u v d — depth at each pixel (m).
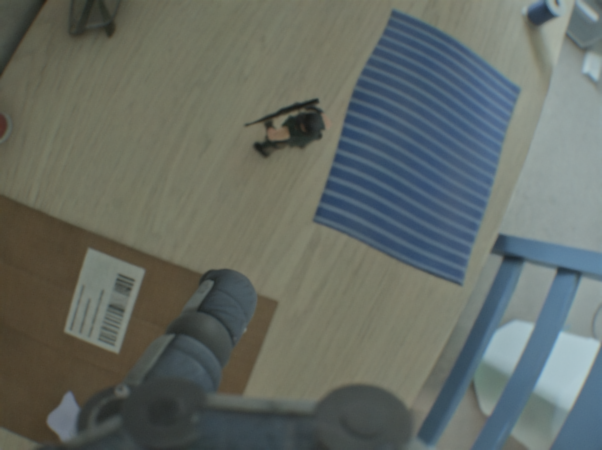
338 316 0.362
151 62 0.322
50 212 0.315
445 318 0.380
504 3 0.375
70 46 0.308
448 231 0.374
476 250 0.382
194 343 0.096
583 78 1.258
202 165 0.335
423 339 0.378
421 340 0.377
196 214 0.336
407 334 0.374
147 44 0.320
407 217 0.366
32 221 0.309
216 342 0.102
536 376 0.432
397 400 0.070
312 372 0.361
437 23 0.362
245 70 0.335
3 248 0.305
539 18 0.360
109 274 0.323
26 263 0.310
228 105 0.335
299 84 0.344
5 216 0.304
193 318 0.104
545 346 0.435
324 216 0.353
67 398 0.310
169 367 0.089
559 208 1.258
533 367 0.437
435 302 0.377
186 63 0.327
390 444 0.061
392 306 0.370
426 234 0.371
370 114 0.354
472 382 1.235
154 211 0.330
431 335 0.379
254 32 0.334
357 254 0.361
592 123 1.274
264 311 0.346
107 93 0.317
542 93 0.388
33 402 0.316
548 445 0.846
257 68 0.337
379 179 0.360
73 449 0.058
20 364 0.312
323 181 0.352
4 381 0.310
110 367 0.327
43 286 0.313
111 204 0.324
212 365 0.096
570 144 1.255
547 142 1.234
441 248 0.374
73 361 0.321
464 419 1.241
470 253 0.380
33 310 0.313
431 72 0.363
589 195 1.284
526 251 0.514
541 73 0.387
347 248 0.359
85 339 0.322
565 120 1.247
